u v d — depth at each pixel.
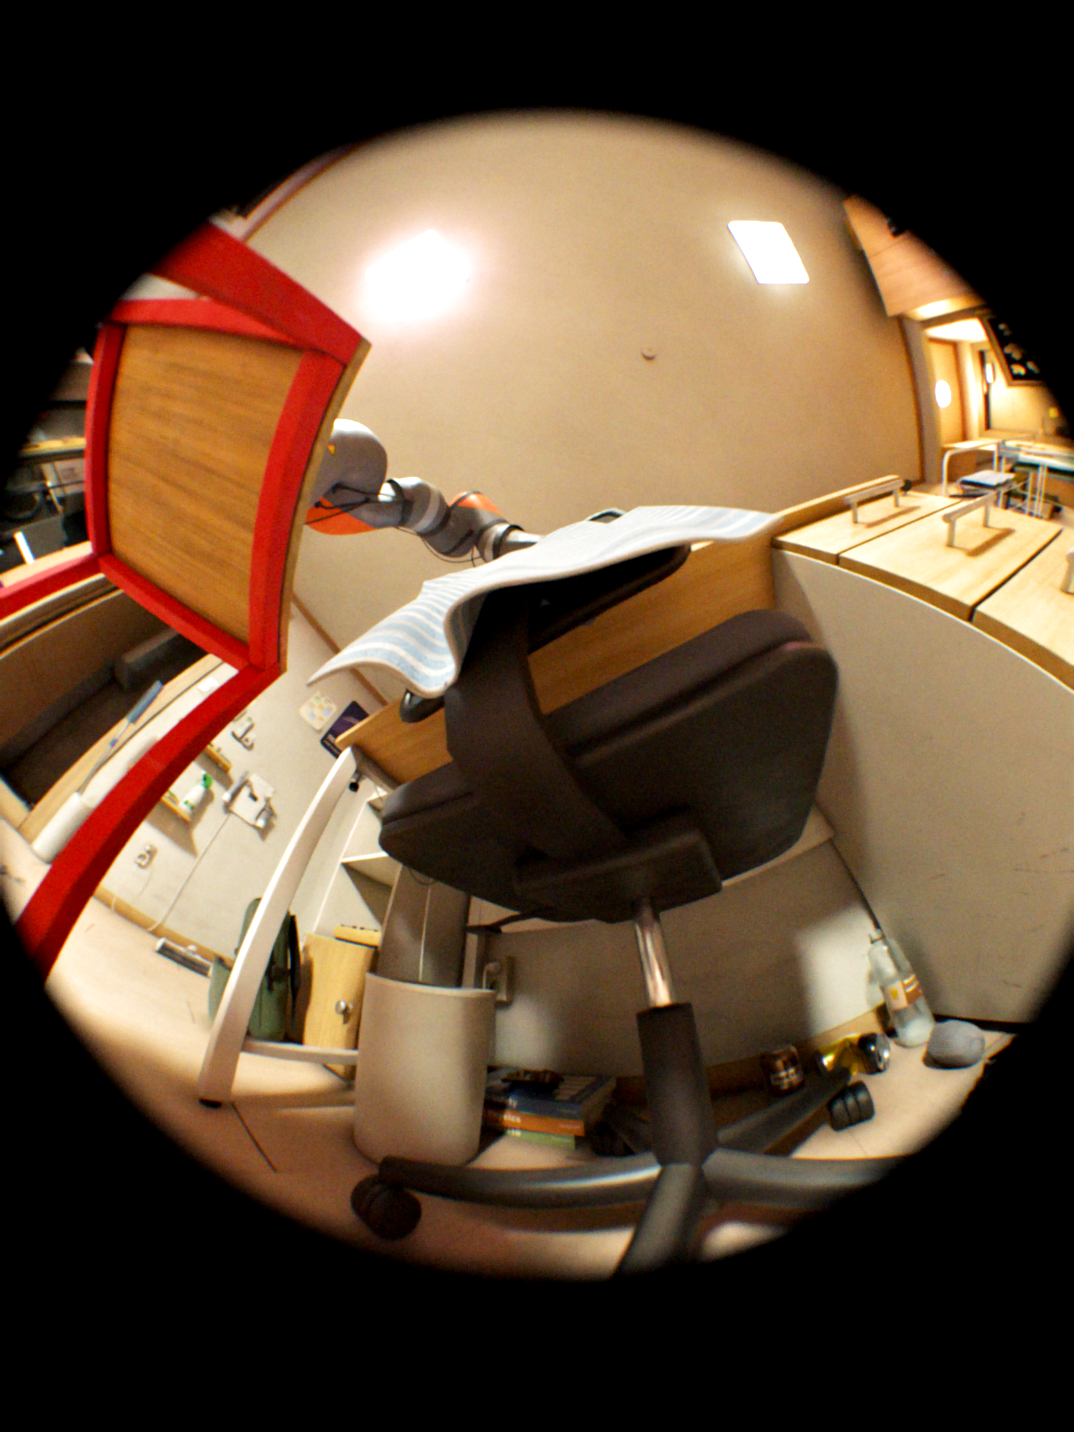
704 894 0.269
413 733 0.557
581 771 0.165
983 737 0.095
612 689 0.182
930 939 0.127
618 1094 0.253
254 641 0.210
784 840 0.285
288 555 0.191
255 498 0.153
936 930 0.122
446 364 1.017
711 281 0.604
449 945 0.623
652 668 0.174
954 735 0.130
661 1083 0.097
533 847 0.224
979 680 0.095
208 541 0.161
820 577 0.277
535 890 0.208
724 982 0.361
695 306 0.748
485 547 0.708
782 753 0.170
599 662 0.476
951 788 0.135
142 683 1.139
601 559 0.165
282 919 0.267
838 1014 0.195
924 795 0.176
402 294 0.641
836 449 1.166
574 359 1.045
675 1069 0.103
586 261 0.611
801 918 0.370
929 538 0.152
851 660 0.275
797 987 0.278
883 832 0.256
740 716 0.145
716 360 0.968
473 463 1.414
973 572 0.096
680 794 0.187
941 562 0.127
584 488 1.537
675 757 0.162
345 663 0.157
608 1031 0.376
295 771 1.415
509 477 1.482
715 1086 0.204
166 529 0.136
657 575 0.232
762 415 1.146
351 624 1.979
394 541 1.655
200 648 1.785
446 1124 0.122
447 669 0.204
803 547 0.284
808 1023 0.216
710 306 0.729
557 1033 0.404
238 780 1.016
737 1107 0.139
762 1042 0.235
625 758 0.160
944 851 0.137
